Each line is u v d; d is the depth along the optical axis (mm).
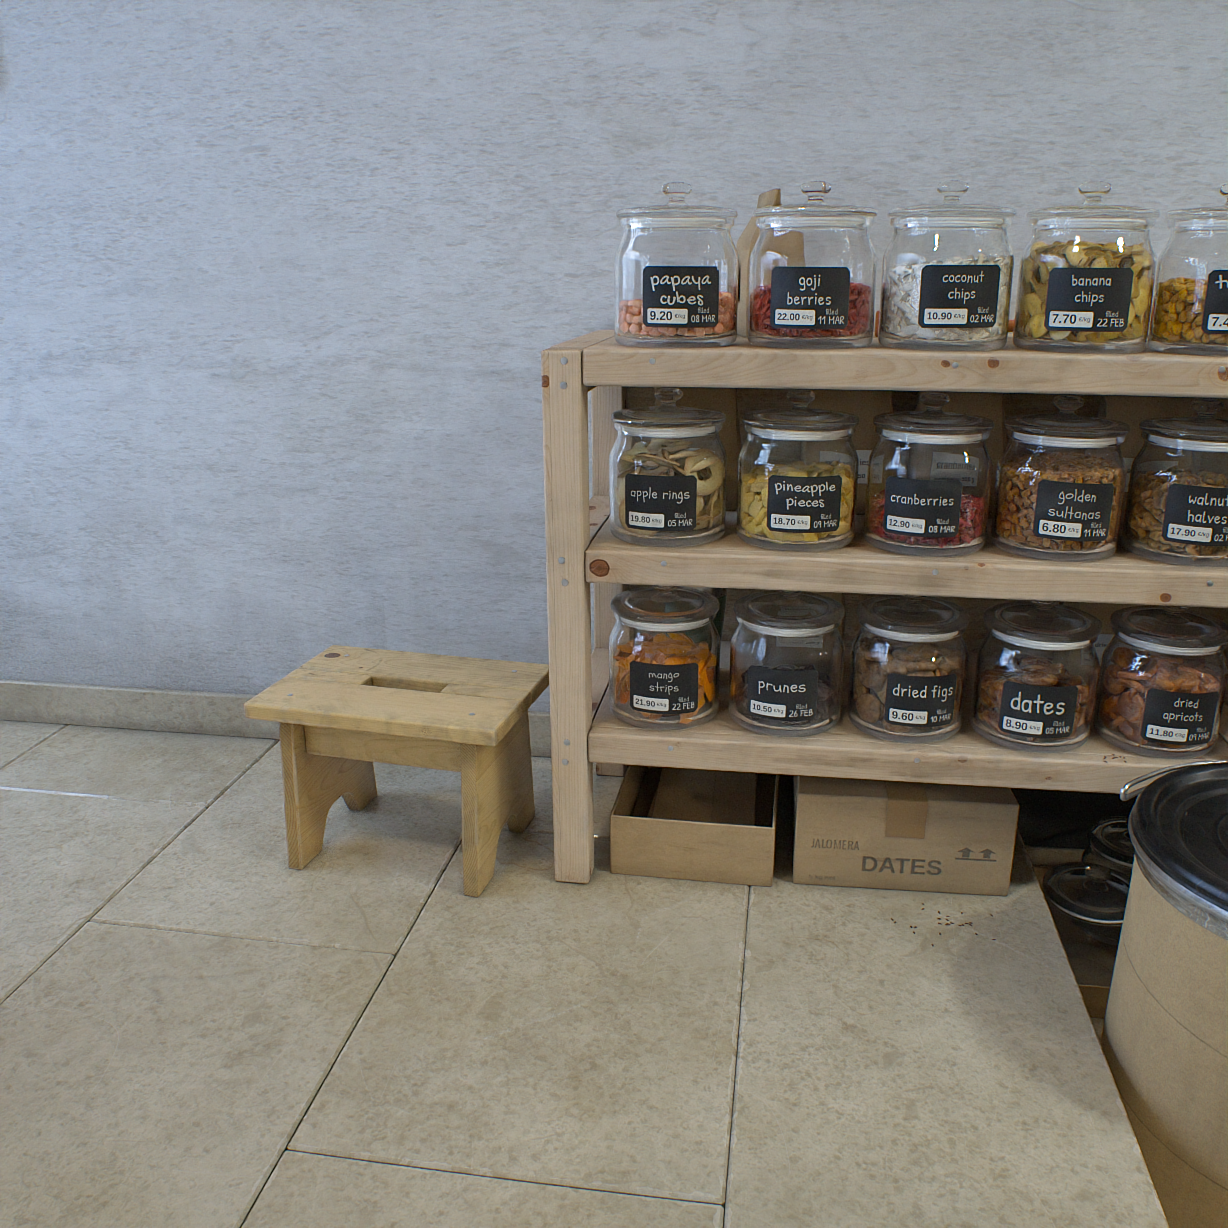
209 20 1478
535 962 1228
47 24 1512
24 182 1590
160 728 1837
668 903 1341
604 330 1507
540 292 1527
